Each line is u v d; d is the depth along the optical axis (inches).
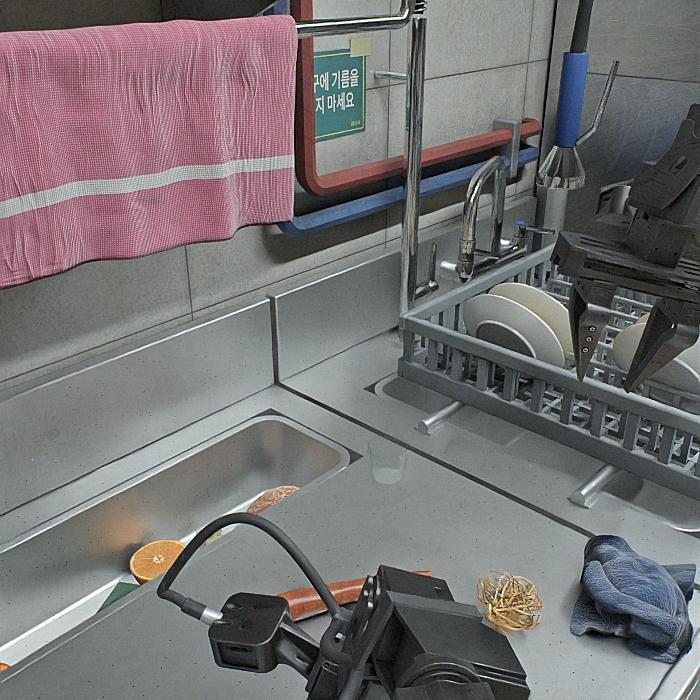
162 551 38.46
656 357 25.22
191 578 31.96
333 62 43.33
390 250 51.41
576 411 41.65
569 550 33.42
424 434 41.61
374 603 18.64
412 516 35.47
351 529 34.67
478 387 42.03
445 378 43.38
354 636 19.16
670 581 29.39
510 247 58.43
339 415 43.91
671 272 23.54
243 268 43.12
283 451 43.60
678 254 23.94
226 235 24.91
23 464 35.66
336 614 20.02
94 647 28.78
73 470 37.78
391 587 18.06
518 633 29.32
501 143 55.38
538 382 39.21
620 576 29.68
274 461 44.12
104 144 21.33
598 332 24.77
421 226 54.08
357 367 48.49
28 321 34.70
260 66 24.61
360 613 19.19
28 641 35.05
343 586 30.25
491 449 40.32
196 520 41.48
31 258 20.82
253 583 31.69
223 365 42.98
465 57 51.97
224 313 42.27
